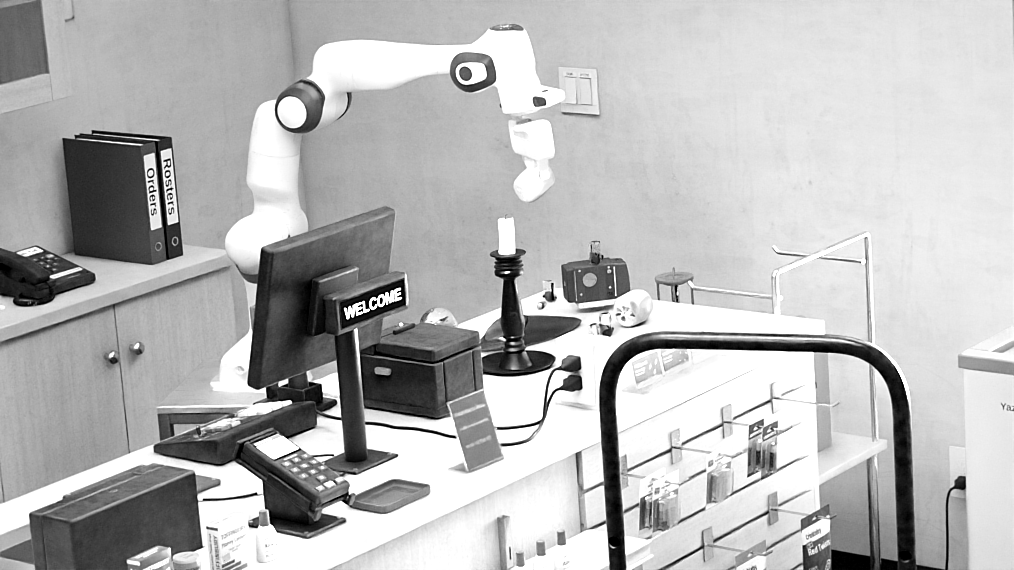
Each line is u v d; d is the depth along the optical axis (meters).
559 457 5.127
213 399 6.138
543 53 7.055
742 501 5.656
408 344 5.313
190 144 7.298
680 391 5.421
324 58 5.951
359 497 4.866
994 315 6.441
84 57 6.970
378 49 5.913
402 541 4.816
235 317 7.498
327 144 7.575
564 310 6.041
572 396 5.332
